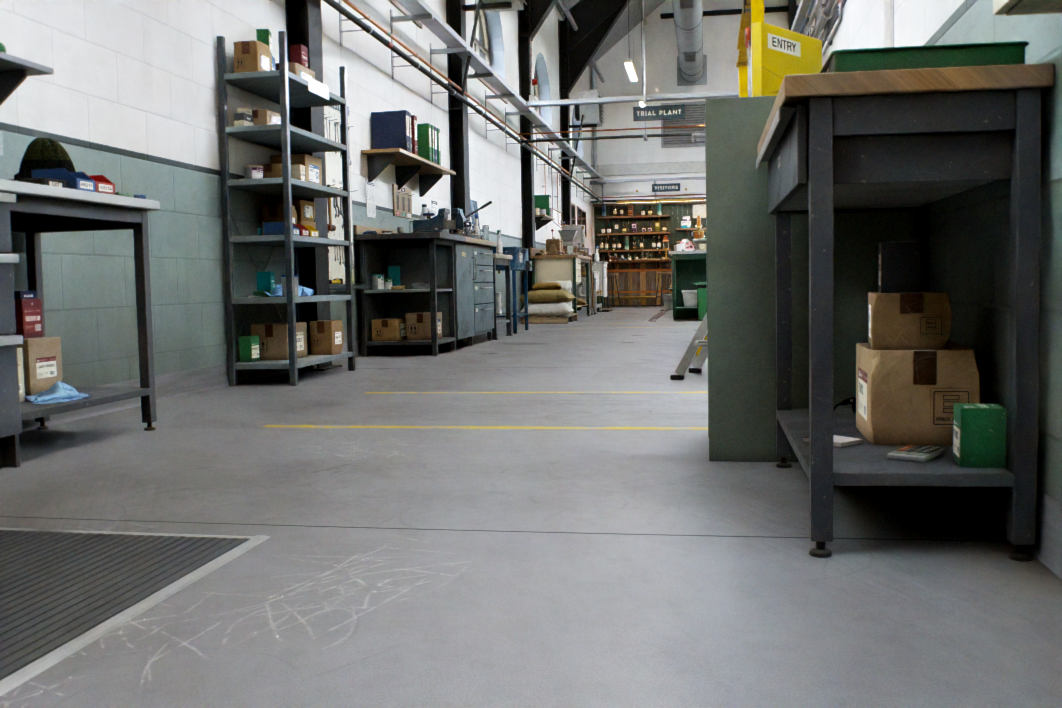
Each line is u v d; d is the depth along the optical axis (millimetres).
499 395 4620
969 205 2274
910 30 2890
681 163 22266
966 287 2310
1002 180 2015
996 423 1807
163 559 1892
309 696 1250
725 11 21765
